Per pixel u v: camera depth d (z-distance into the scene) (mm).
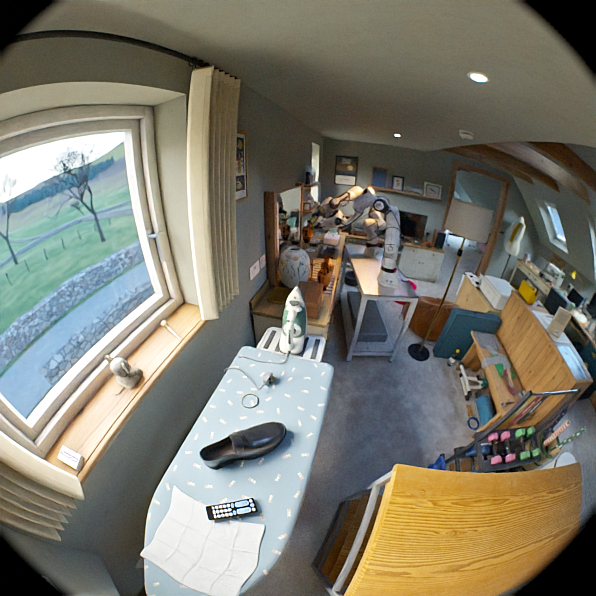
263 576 263
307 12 258
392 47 371
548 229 2097
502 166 1962
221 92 537
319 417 736
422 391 1717
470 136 1027
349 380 1886
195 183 652
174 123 606
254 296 1524
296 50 486
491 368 1311
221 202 798
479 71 300
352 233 3542
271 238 1541
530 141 633
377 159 3082
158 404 720
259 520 423
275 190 1580
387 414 1567
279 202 1518
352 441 1398
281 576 572
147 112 562
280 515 440
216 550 322
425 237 3497
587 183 465
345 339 2337
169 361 751
